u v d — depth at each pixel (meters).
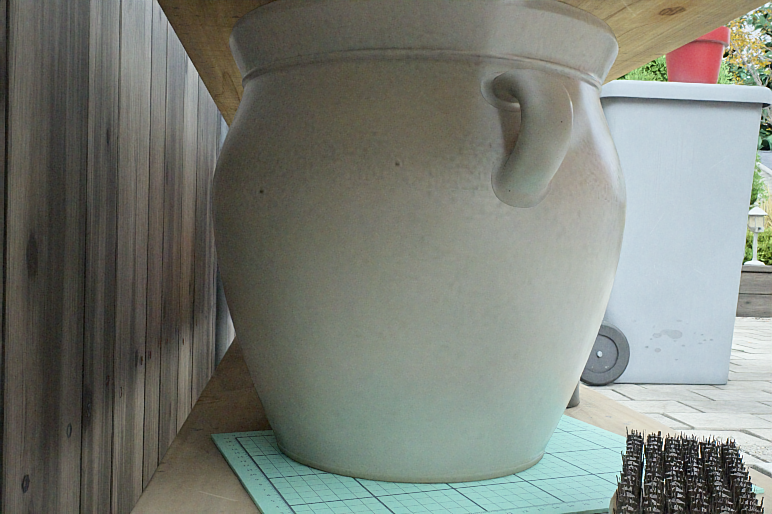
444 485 0.460
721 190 2.373
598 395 0.772
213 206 0.500
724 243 2.388
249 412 0.651
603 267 0.468
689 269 2.386
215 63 0.816
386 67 0.427
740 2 0.571
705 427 1.837
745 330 4.175
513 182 0.407
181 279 1.009
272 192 0.436
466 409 0.442
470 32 0.423
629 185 2.347
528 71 0.402
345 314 0.427
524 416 0.463
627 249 2.363
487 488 0.457
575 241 0.439
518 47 0.433
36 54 0.425
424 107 0.416
